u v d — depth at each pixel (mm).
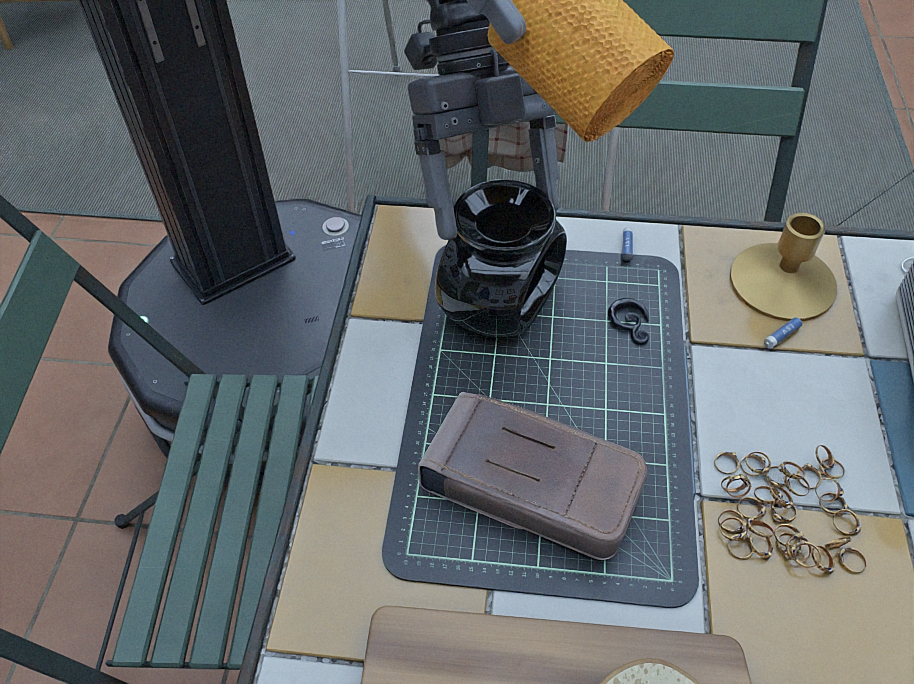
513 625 607
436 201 713
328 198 1983
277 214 1426
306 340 1389
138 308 1438
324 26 2439
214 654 884
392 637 603
